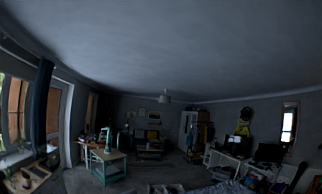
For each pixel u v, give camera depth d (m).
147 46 0.951
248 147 1.985
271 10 0.274
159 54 1.085
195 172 2.620
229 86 1.882
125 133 4.750
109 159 1.788
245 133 2.281
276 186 0.758
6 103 0.492
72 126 2.134
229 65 1.071
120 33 0.769
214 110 3.926
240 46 0.701
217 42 0.737
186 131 4.484
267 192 0.826
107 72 1.869
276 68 0.812
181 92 3.120
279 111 1.542
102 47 0.994
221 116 3.502
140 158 3.415
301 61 0.475
